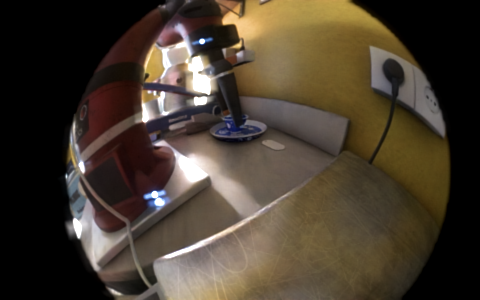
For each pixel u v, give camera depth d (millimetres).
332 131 209
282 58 232
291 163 198
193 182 136
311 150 239
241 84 404
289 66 232
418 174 79
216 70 154
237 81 415
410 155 93
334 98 192
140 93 88
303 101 254
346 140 209
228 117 264
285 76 256
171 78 367
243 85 398
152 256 67
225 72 164
